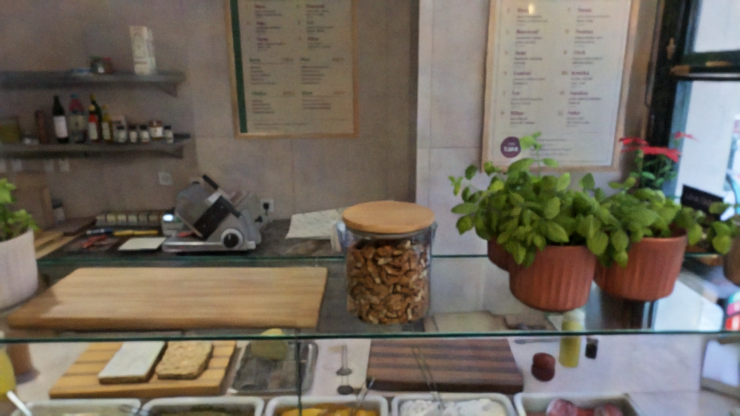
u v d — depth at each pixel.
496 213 0.846
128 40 2.924
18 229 0.875
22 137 3.052
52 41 2.917
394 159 3.135
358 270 0.797
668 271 0.843
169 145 2.786
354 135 3.066
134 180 3.141
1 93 2.988
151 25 2.905
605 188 2.660
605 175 2.642
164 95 3.009
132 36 2.664
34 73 2.956
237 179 3.152
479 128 2.565
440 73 2.491
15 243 0.837
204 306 0.824
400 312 0.792
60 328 0.793
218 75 2.984
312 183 3.166
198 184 3.137
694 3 2.212
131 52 2.942
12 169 3.109
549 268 0.804
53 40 2.916
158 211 3.153
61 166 3.095
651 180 2.505
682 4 2.233
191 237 2.640
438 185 2.641
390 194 3.194
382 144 3.110
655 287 0.849
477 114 2.547
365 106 3.047
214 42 2.935
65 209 3.181
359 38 2.944
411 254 0.797
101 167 3.115
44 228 2.926
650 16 2.439
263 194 3.180
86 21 2.893
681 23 2.284
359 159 3.132
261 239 2.833
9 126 2.820
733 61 1.967
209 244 2.555
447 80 2.500
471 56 2.472
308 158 3.124
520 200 0.772
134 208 3.188
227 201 2.492
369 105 3.046
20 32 2.901
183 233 2.680
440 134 2.570
